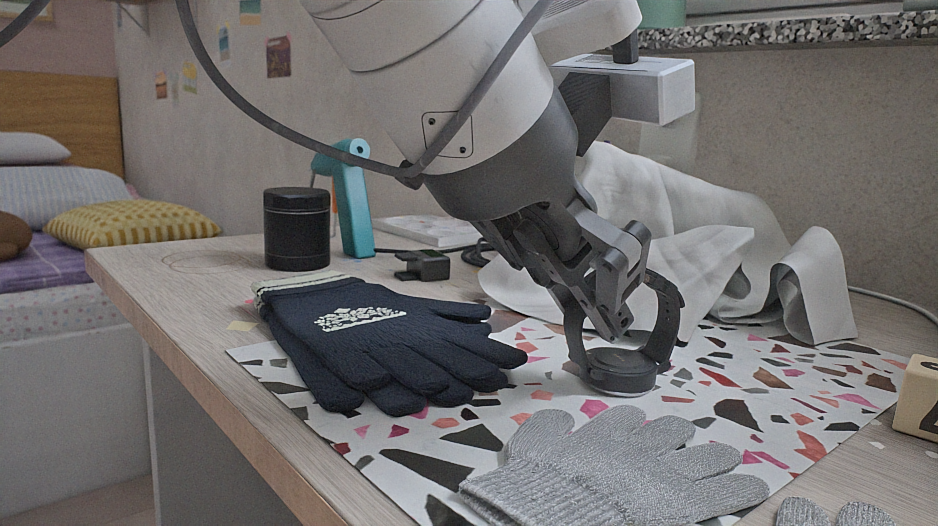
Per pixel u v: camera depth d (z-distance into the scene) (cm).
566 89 32.1
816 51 65.9
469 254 71.1
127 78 286.0
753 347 46.2
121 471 148.3
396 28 22.3
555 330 47.5
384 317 44.0
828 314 48.1
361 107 135.8
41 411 134.9
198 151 221.7
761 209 61.2
